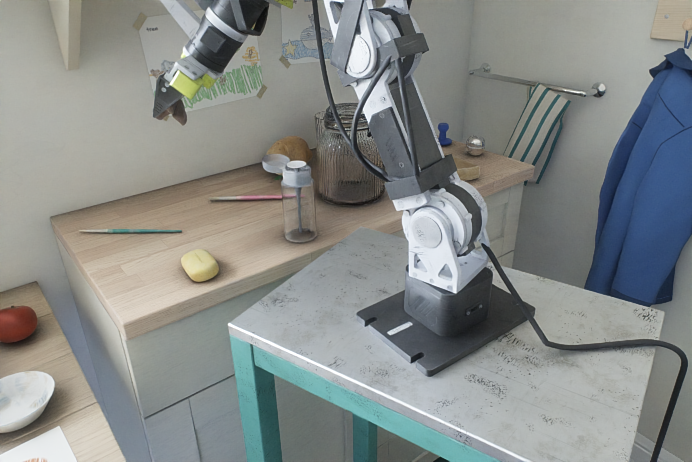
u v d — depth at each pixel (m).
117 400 1.018
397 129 0.566
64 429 0.726
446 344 0.604
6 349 0.874
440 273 0.600
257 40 1.154
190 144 1.146
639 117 1.143
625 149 1.176
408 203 0.586
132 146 1.074
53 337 0.897
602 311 0.668
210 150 1.179
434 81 1.522
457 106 1.618
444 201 0.567
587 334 0.630
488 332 0.622
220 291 0.805
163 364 0.814
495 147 1.594
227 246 0.909
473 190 0.598
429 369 0.570
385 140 0.581
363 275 0.750
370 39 0.537
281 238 0.930
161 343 0.798
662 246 1.167
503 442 0.497
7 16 0.884
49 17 0.918
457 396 0.548
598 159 1.354
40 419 0.743
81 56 0.966
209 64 0.694
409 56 0.561
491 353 0.603
